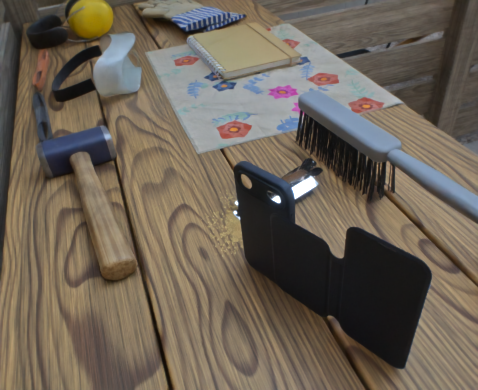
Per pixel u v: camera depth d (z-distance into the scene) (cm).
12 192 57.4
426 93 178.8
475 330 36.6
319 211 49.4
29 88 82.3
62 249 48.4
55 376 36.8
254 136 62.4
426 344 36.0
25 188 57.9
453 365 34.5
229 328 38.9
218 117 67.3
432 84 176.9
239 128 64.3
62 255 47.7
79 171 54.7
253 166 35.2
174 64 84.4
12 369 37.7
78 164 55.8
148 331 39.4
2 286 45.1
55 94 74.8
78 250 48.1
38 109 71.5
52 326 40.7
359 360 35.5
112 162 60.9
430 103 182.6
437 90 176.8
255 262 42.8
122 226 50.4
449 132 186.8
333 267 33.3
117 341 38.9
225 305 40.8
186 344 38.0
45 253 48.2
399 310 30.3
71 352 38.5
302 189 50.7
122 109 72.5
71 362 37.7
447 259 42.6
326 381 34.4
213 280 43.2
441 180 40.9
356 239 29.6
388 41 158.8
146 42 95.3
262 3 137.2
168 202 53.0
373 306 32.2
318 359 35.9
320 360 35.8
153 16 100.8
